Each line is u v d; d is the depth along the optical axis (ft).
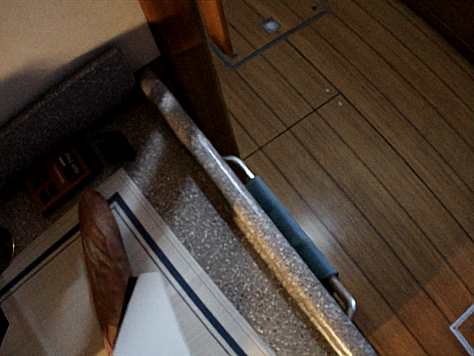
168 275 1.751
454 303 4.337
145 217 1.852
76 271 1.799
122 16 1.724
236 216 1.791
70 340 1.691
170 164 1.928
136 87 2.025
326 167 5.090
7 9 1.356
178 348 0.174
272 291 1.683
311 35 5.795
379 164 5.025
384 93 5.353
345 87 5.443
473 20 4.859
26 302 1.770
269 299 1.673
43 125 1.829
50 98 1.746
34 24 1.483
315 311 1.549
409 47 5.568
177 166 1.921
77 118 1.934
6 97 1.648
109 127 2.037
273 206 2.390
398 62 5.498
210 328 1.656
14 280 1.814
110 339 1.580
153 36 1.916
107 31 1.737
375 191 4.916
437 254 4.562
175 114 1.901
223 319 1.664
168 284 1.738
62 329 1.711
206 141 1.844
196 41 2.069
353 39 5.702
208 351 1.624
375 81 5.429
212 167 1.791
